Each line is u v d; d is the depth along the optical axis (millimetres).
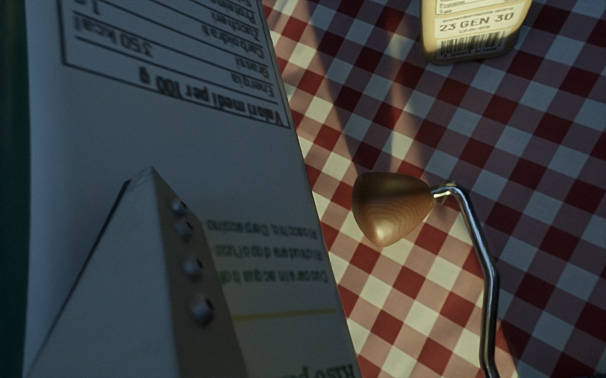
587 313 258
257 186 88
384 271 285
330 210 300
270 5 337
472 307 271
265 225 85
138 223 52
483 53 286
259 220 85
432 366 270
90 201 66
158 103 82
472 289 272
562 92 280
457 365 268
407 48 307
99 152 70
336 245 295
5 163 68
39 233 61
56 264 60
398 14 312
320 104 315
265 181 90
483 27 257
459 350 269
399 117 300
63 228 62
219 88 95
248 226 82
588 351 255
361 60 313
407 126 298
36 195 63
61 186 65
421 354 273
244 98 98
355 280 289
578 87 278
